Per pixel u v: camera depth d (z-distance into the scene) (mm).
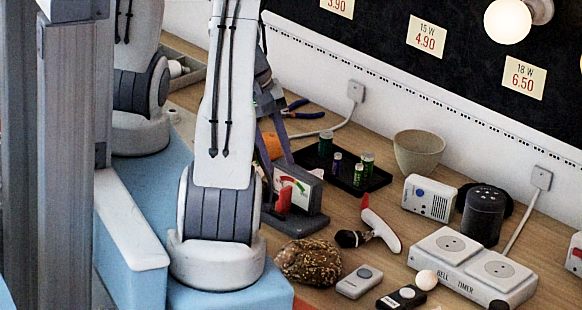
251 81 1653
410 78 2523
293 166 2312
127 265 1635
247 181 1660
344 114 2673
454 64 2434
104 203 1718
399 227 2326
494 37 2190
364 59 2586
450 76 2450
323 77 2678
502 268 2152
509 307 1959
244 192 1659
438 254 2174
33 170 1875
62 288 1751
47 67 1574
